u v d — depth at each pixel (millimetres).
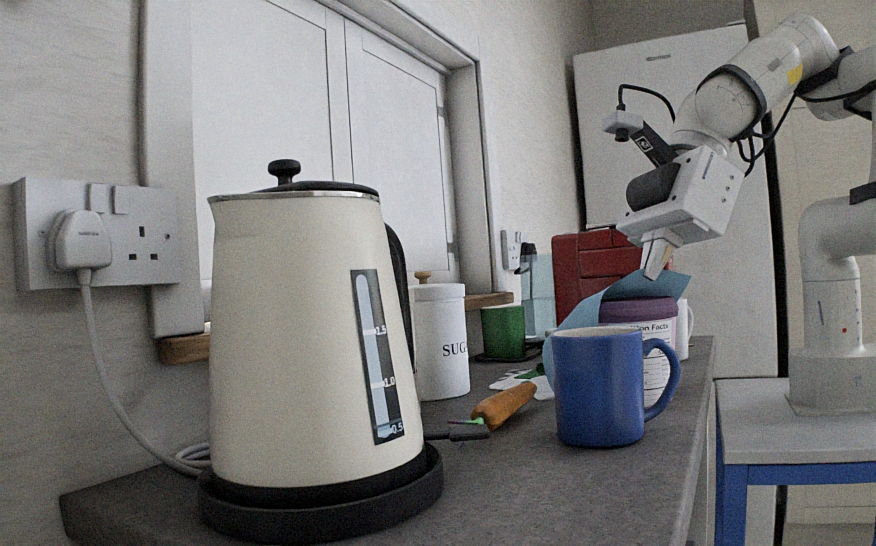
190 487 433
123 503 395
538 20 1709
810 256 699
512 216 1377
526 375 816
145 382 499
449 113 1257
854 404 648
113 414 467
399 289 507
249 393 341
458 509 366
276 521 322
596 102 1883
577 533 314
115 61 478
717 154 591
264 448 336
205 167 663
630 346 462
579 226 1972
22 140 401
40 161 416
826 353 681
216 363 360
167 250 499
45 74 416
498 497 381
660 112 1785
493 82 1322
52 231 395
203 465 453
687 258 1775
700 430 502
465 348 752
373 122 993
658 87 1782
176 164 526
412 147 1111
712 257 1738
